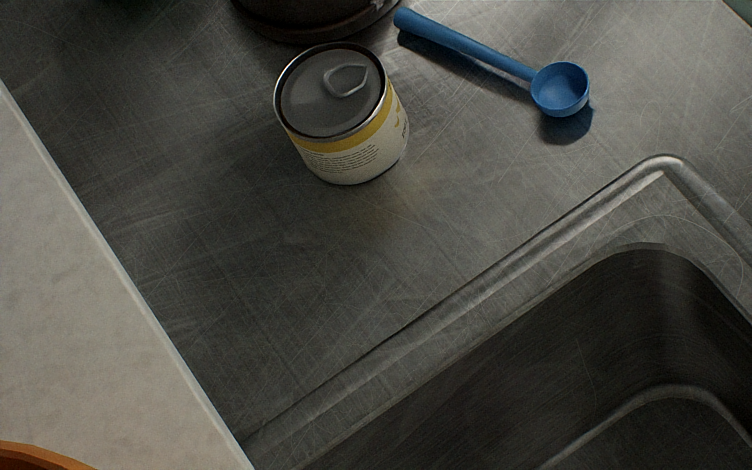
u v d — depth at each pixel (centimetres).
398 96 119.5
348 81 114.3
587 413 121.3
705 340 115.4
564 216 111.3
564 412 119.6
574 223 110.8
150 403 57.9
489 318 109.4
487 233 112.6
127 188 121.9
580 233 110.6
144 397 58.1
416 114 118.4
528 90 117.0
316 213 116.8
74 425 58.3
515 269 110.5
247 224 117.9
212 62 125.2
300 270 115.0
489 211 113.4
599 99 115.2
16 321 60.9
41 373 59.6
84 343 59.7
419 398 109.7
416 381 108.8
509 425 117.1
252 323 114.1
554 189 112.8
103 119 125.4
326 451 108.4
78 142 125.0
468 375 110.7
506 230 112.4
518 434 118.5
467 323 109.7
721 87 113.1
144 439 57.3
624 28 117.3
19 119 65.3
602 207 110.9
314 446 108.5
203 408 57.3
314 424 109.2
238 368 112.8
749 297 105.5
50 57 129.5
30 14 132.1
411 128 118.0
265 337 113.3
